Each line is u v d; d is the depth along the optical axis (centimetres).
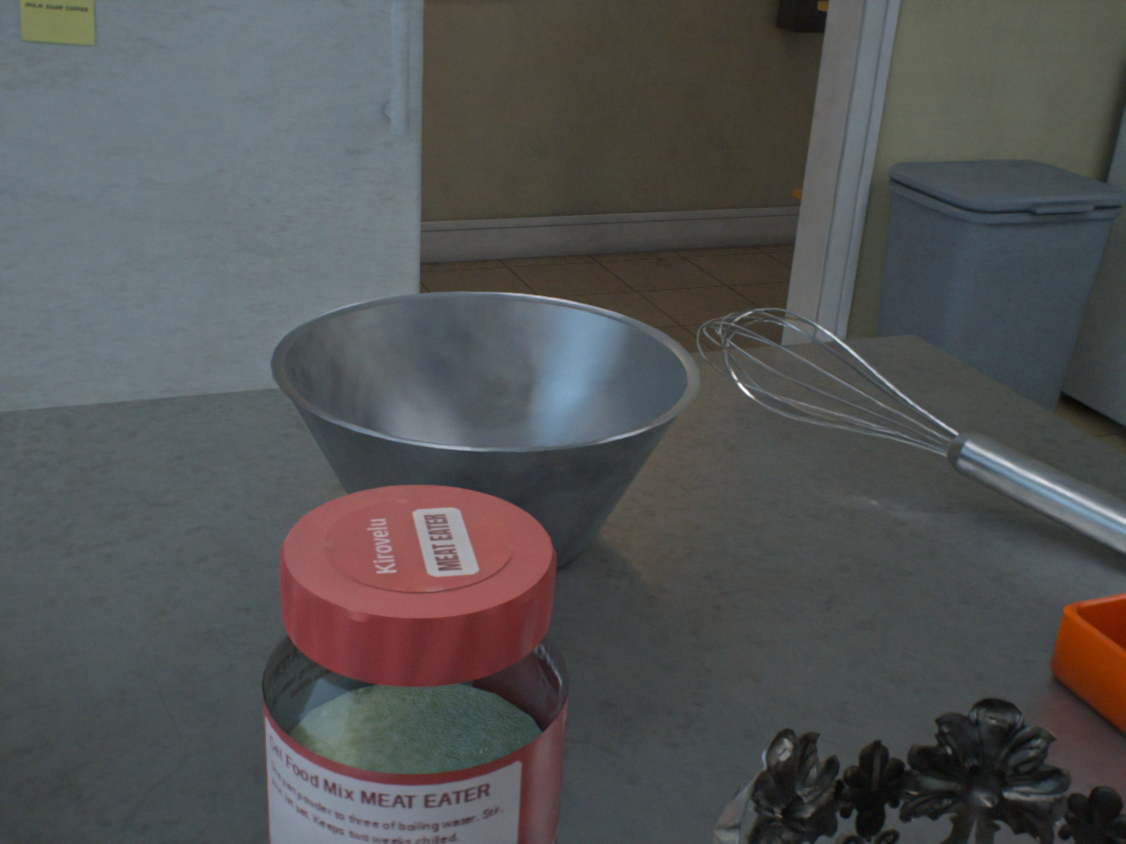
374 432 43.4
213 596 47.0
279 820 30.7
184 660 43.2
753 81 407.0
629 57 388.6
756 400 65.3
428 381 56.6
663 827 37.0
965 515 56.6
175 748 39.0
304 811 29.5
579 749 40.1
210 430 60.2
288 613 29.3
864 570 51.5
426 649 27.5
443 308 57.0
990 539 54.6
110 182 148.1
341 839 29.2
